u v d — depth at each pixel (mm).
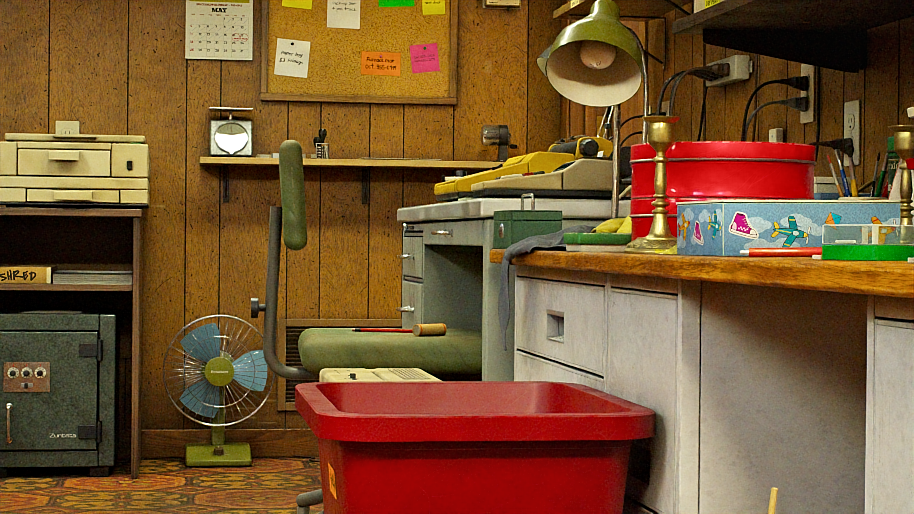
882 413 1509
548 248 2769
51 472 5098
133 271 4967
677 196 2296
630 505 2335
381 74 5544
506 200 3218
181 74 5463
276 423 5519
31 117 5395
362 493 2119
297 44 5503
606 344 2473
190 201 5472
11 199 4909
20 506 4453
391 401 2565
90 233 5404
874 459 1525
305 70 5507
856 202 2027
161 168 5457
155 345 5460
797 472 2134
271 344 3749
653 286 2232
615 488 2167
